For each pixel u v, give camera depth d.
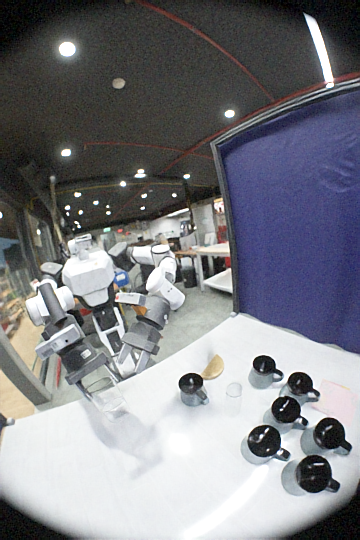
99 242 8.657
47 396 0.884
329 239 0.401
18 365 0.748
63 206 3.403
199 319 2.132
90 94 0.661
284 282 0.630
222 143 0.606
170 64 0.534
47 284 0.269
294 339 0.584
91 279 0.679
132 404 0.439
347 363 0.335
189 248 4.253
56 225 1.596
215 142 0.618
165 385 0.521
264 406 0.345
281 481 0.108
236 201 0.721
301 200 0.458
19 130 0.637
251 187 0.614
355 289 0.356
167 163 2.646
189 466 0.212
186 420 0.363
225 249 2.430
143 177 2.697
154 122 1.317
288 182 0.470
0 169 0.894
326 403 0.252
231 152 0.618
